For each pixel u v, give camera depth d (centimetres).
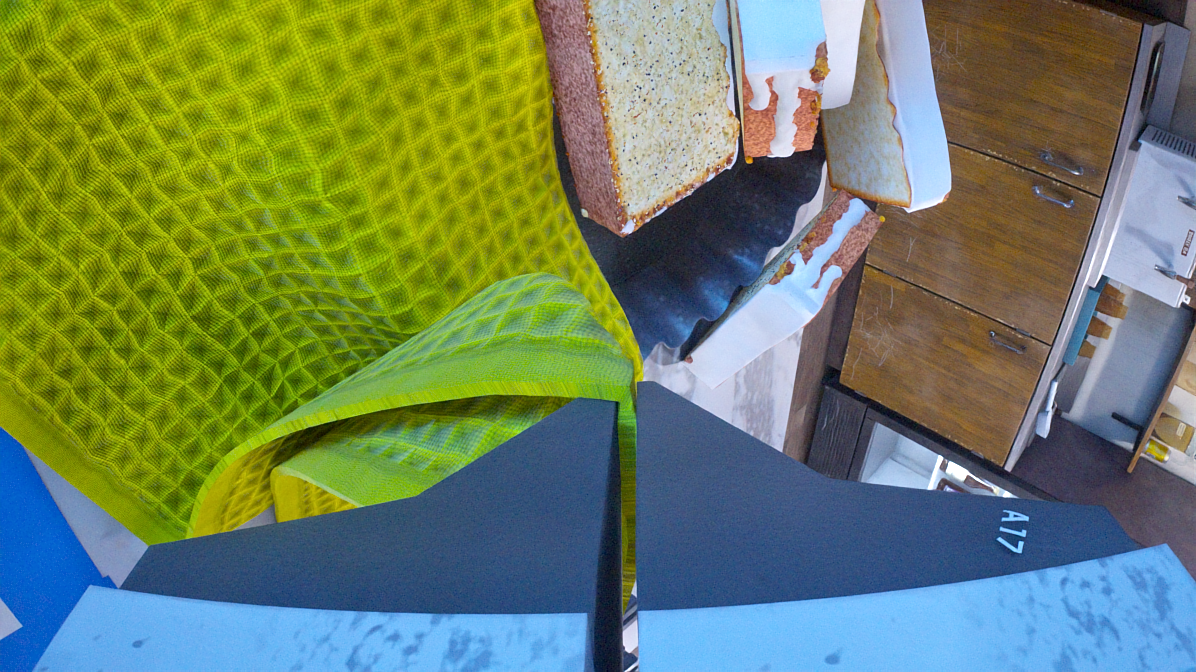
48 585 16.9
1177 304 200.3
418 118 17.4
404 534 5.5
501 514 5.9
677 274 33.4
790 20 17.5
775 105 20.0
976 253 227.1
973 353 241.4
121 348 16.8
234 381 19.9
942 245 235.1
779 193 34.6
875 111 29.1
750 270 33.9
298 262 17.9
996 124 205.5
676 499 6.0
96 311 15.8
